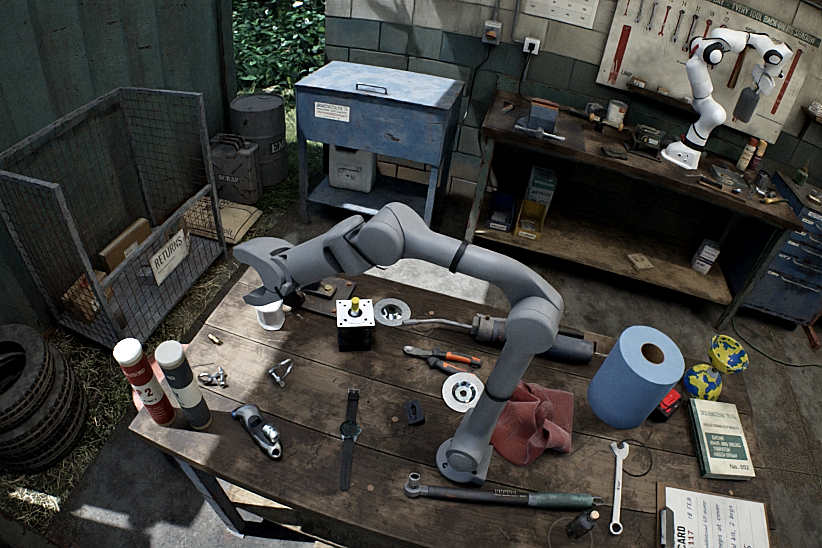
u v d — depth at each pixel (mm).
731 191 1942
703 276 2543
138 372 734
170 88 2479
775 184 2259
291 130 3725
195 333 2119
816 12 1640
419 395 1001
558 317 559
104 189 2173
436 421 953
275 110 2845
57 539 1252
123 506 1424
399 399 988
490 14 2325
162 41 2257
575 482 856
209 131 3023
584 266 2811
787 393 2094
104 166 2112
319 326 1126
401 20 2486
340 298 1189
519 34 2354
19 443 1283
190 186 3009
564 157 2115
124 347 722
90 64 1801
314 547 1364
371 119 2281
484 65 2536
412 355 1085
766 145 2129
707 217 2673
